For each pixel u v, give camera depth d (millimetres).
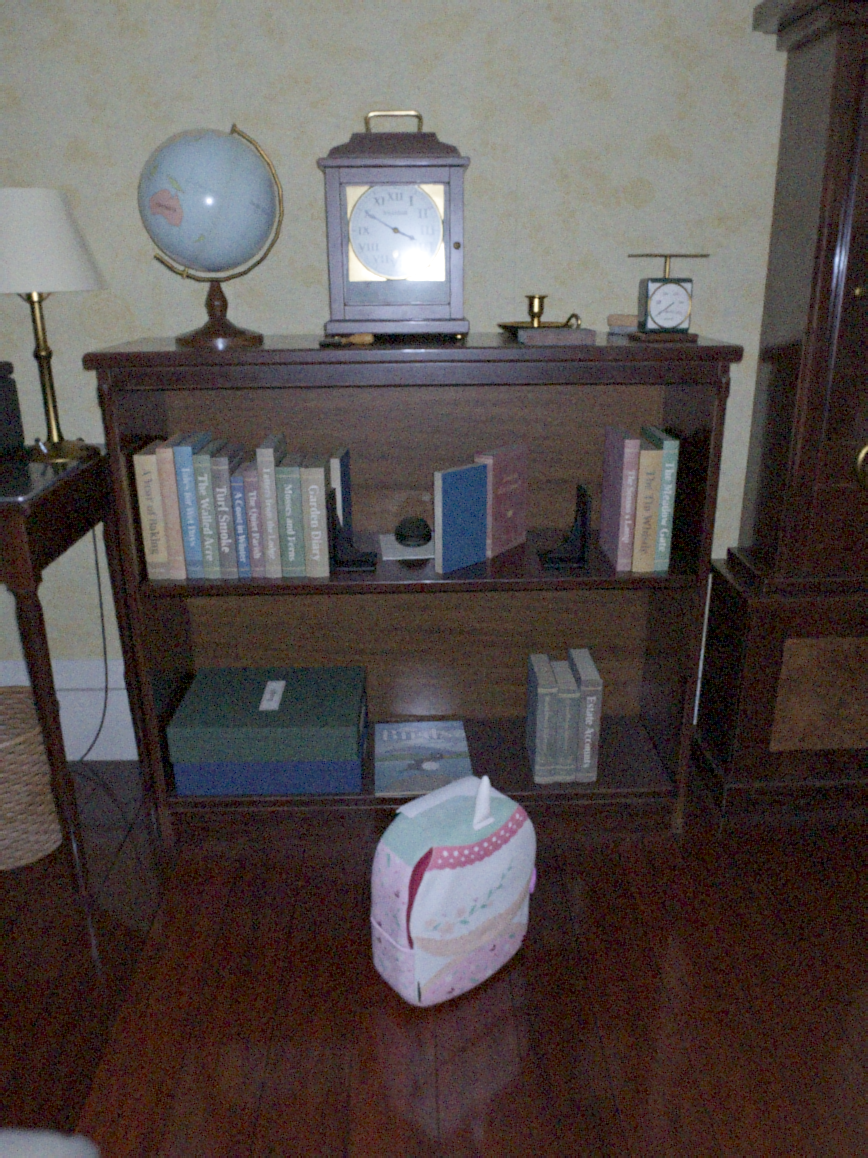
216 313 1422
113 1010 1249
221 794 1604
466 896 1198
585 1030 1213
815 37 1354
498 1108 1098
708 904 1455
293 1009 1253
